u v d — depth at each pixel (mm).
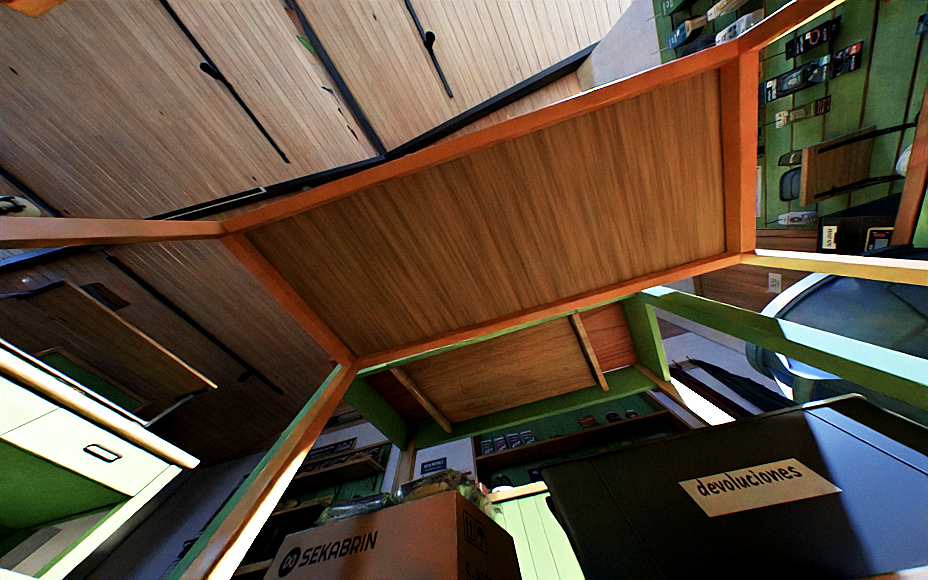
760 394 1583
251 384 2966
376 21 2161
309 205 380
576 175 405
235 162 2382
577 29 1949
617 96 339
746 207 412
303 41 1861
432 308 498
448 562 256
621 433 1704
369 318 501
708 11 1075
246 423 3071
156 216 2120
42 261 2139
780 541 190
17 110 1914
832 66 882
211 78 2183
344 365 514
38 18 1831
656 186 418
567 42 1998
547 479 281
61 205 2116
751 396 1608
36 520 848
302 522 1887
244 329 2787
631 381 725
